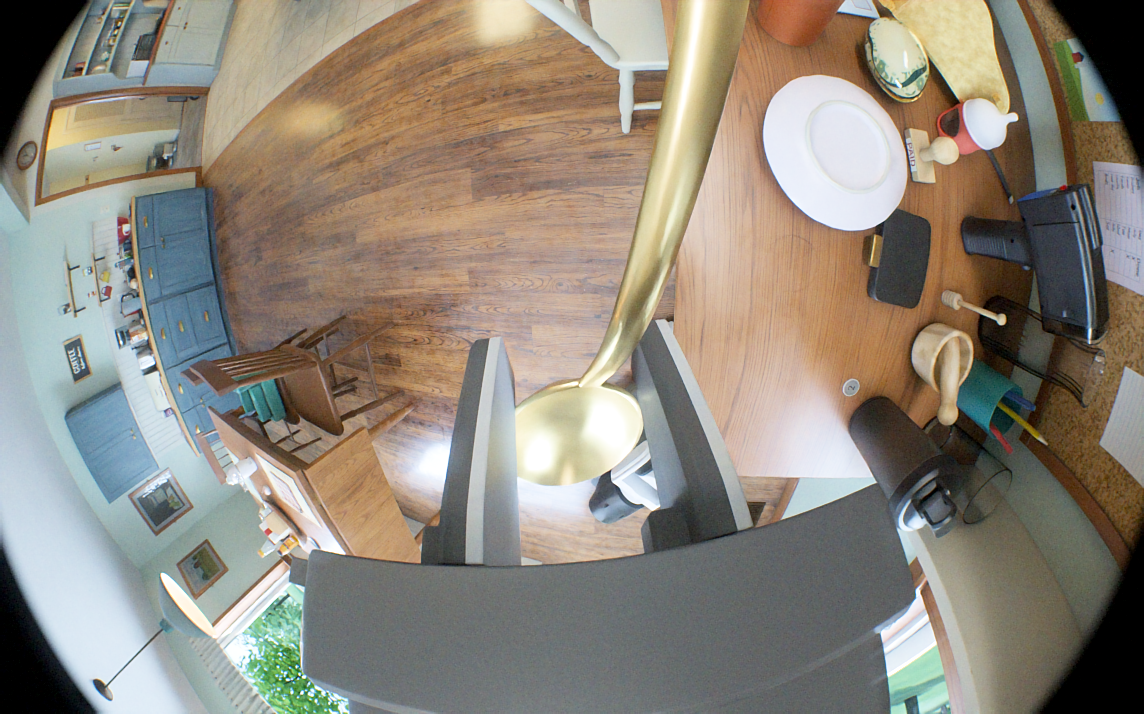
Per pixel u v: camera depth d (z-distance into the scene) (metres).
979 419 0.203
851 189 0.214
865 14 0.144
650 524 0.057
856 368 0.318
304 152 1.317
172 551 1.384
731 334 0.357
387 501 1.363
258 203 1.576
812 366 0.337
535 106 0.974
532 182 1.084
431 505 1.977
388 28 0.943
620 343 0.063
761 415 0.378
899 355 0.292
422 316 1.427
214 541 1.771
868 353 0.308
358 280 1.479
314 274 1.579
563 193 1.070
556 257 1.160
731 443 0.403
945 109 0.157
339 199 1.349
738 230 0.315
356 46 1.009
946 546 0.181
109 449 0.933
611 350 0.065
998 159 0.138
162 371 1.492
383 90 1.079
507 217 1.156
